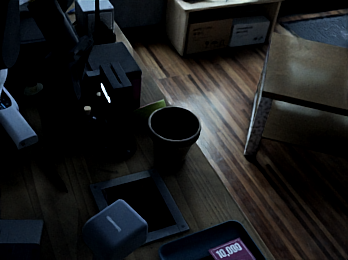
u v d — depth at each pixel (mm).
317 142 2298
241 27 3170
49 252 788
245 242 839
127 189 910
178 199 908
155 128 967
